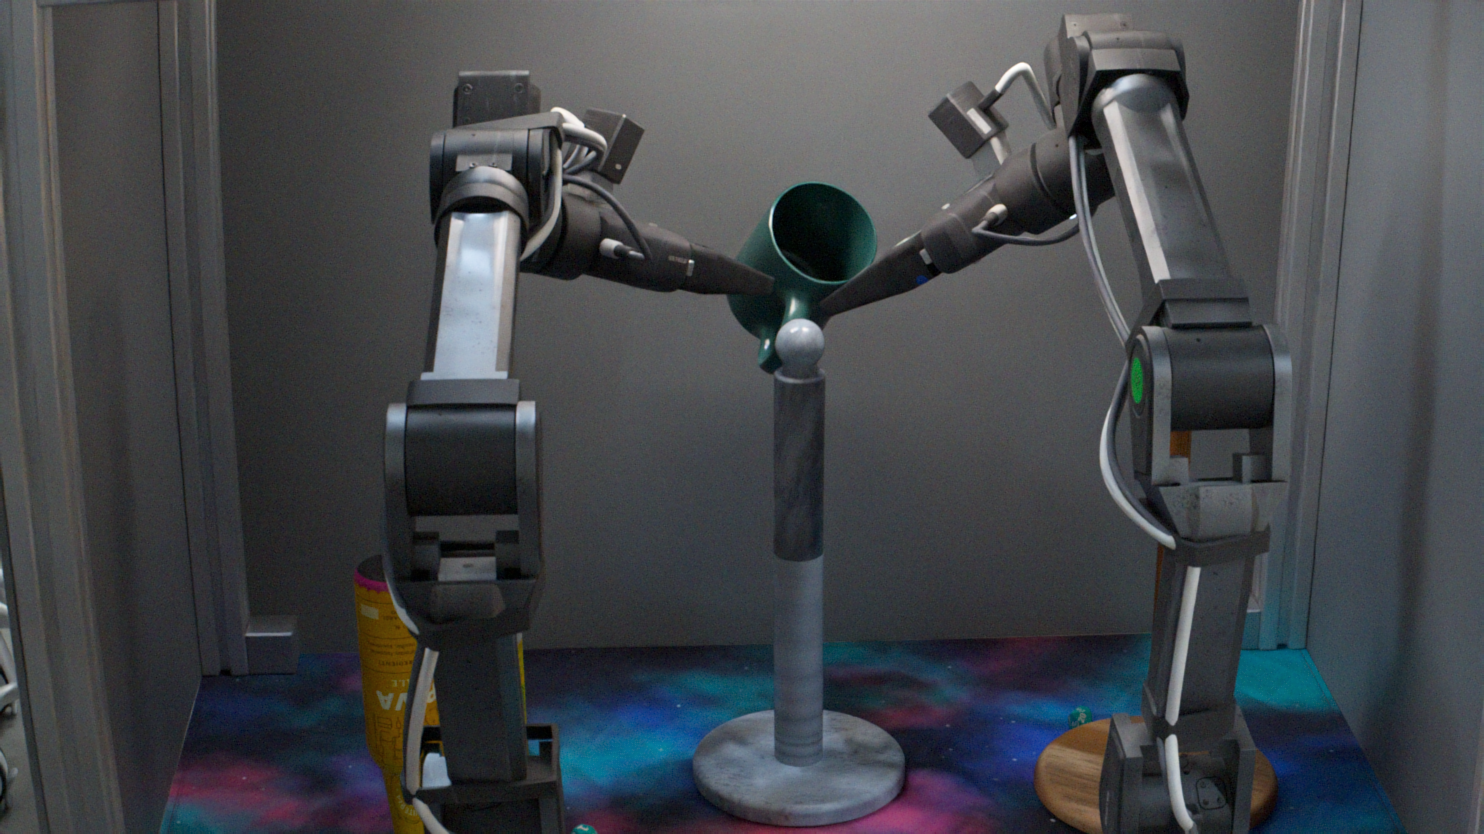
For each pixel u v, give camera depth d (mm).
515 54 1883
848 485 2079
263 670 1977
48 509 1313
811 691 1877
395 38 1854
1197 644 1551
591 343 1983
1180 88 1688
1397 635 1932
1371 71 1967
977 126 1763
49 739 1362
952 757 1967
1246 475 1527
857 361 2041
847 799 1859
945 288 2036
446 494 1339
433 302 1431
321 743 1889
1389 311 1936
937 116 1767
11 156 1245
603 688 2017
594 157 1637
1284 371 1508
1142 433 1508
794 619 1851
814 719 1888
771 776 1879
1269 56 2025
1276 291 2097
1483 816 1632
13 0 1206
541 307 1962
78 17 1485
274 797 1808
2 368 1277
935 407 2072
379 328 1936
